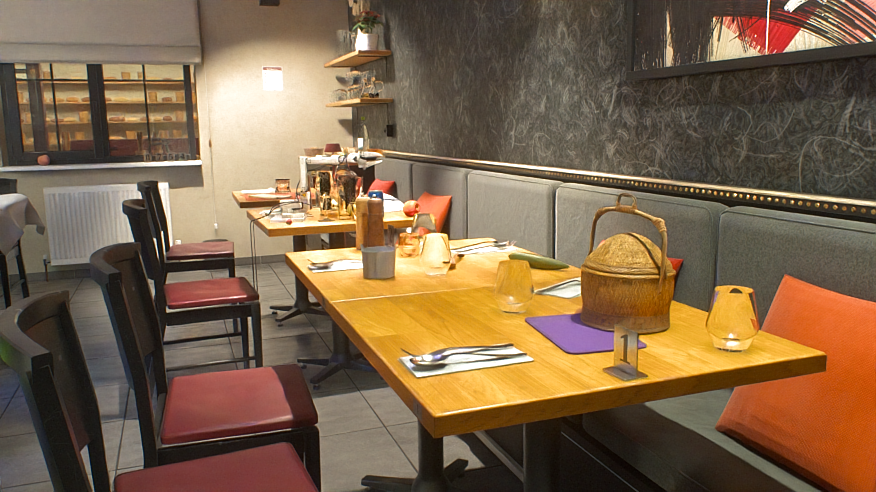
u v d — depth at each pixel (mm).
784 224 1657
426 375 1139
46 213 5475
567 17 2804
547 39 2963
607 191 2351
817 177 1766
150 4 5548
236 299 2972
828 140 1729
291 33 5984
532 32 3079
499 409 1024
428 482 2150
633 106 2446
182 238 5928
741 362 1184
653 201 2113
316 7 6022
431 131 4368
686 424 1659
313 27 6038
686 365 1174
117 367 3547
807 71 1771
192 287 3127
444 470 2300
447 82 4059
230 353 3738
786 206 1746
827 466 1339
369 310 1556
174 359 3655
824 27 1677
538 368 1171
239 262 6105
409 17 4602
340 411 2955
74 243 5571
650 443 1573
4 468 2503
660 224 1315
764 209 1762
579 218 2492
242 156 5995
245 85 5920
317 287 1789
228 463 1495
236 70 5880
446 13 3997
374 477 2286
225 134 5923
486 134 3607
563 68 2860
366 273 1878
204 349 3812
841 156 1698
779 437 1442
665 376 1125
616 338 1151
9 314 1168
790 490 1357
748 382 1177
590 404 1076
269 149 6061
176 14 5620
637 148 2442
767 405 1485
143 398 1604
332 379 3329
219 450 1688
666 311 1369
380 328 1417
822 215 1665
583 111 2744
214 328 4209
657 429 1635
